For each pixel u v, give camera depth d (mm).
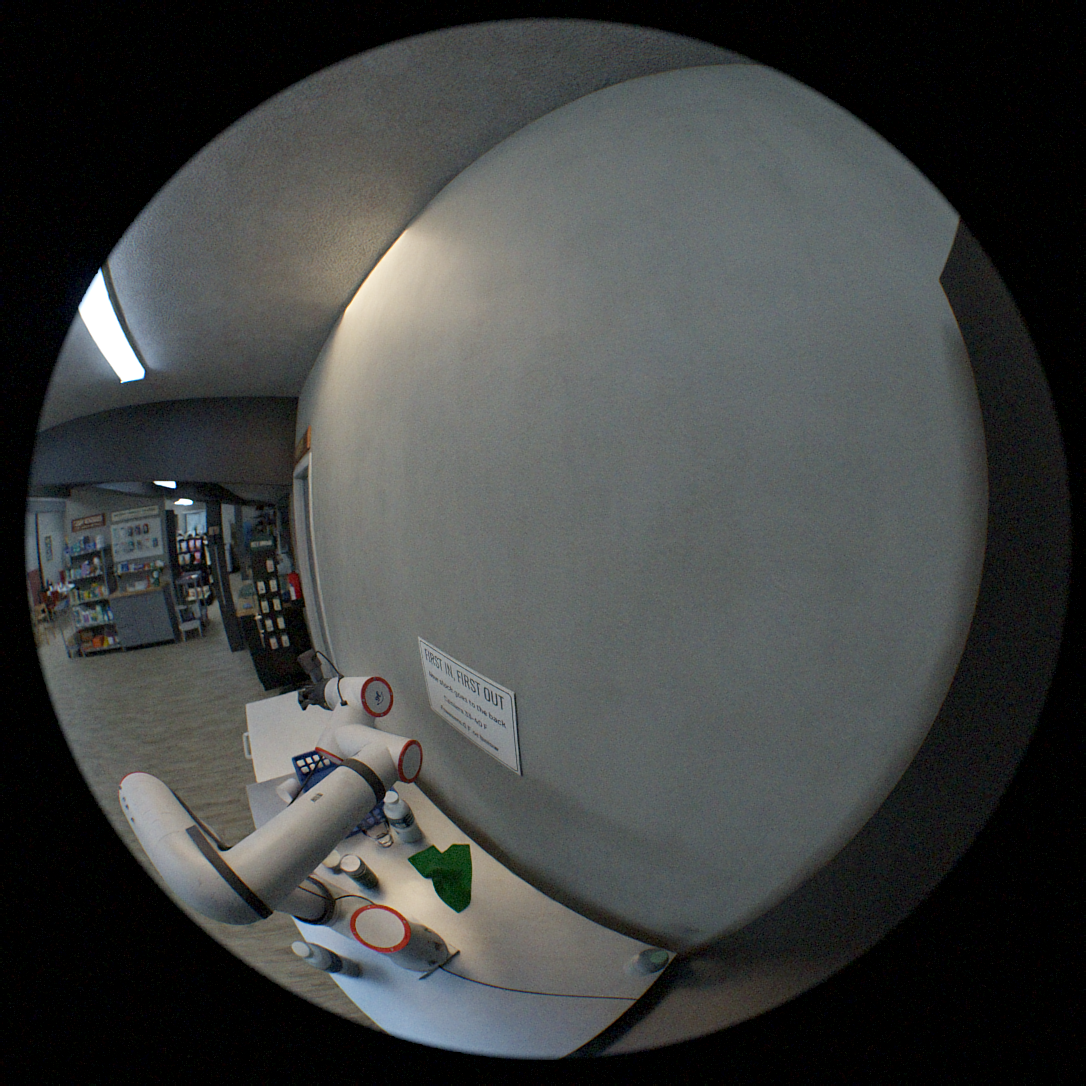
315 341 1208
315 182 283
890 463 144
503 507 417
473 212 406
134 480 847
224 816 654
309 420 1449
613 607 327
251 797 473
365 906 220
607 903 383
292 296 772
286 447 1927
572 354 321
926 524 126
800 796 189
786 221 136
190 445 1248
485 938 284
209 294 463
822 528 192
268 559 1962
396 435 614
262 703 1029
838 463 176
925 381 103
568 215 286
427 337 514
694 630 272
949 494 106
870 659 162
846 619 180
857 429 160
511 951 252
